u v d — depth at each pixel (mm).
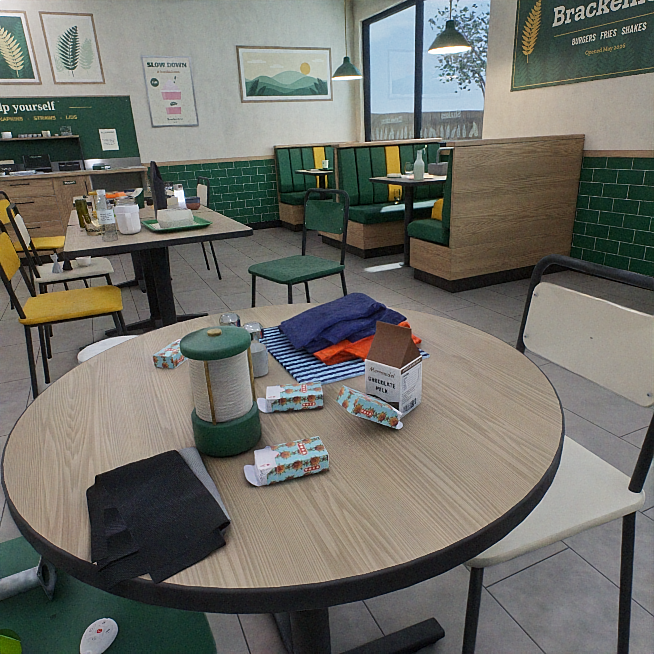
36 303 2300
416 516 502
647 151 3341
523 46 4096
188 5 5588
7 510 1668
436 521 495
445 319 1024
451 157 3363
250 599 431
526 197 3681
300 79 6334
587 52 3606
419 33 5372
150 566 453
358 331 860
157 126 5823
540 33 3928
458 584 1312
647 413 2038
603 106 3579
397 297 3638
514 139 3476
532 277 1158
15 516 533
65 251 1913
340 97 6622
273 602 432
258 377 814
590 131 3707
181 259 5186
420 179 4049
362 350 843
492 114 4548
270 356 891
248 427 613
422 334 954
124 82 5560
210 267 4792
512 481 545
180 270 4735
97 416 720
